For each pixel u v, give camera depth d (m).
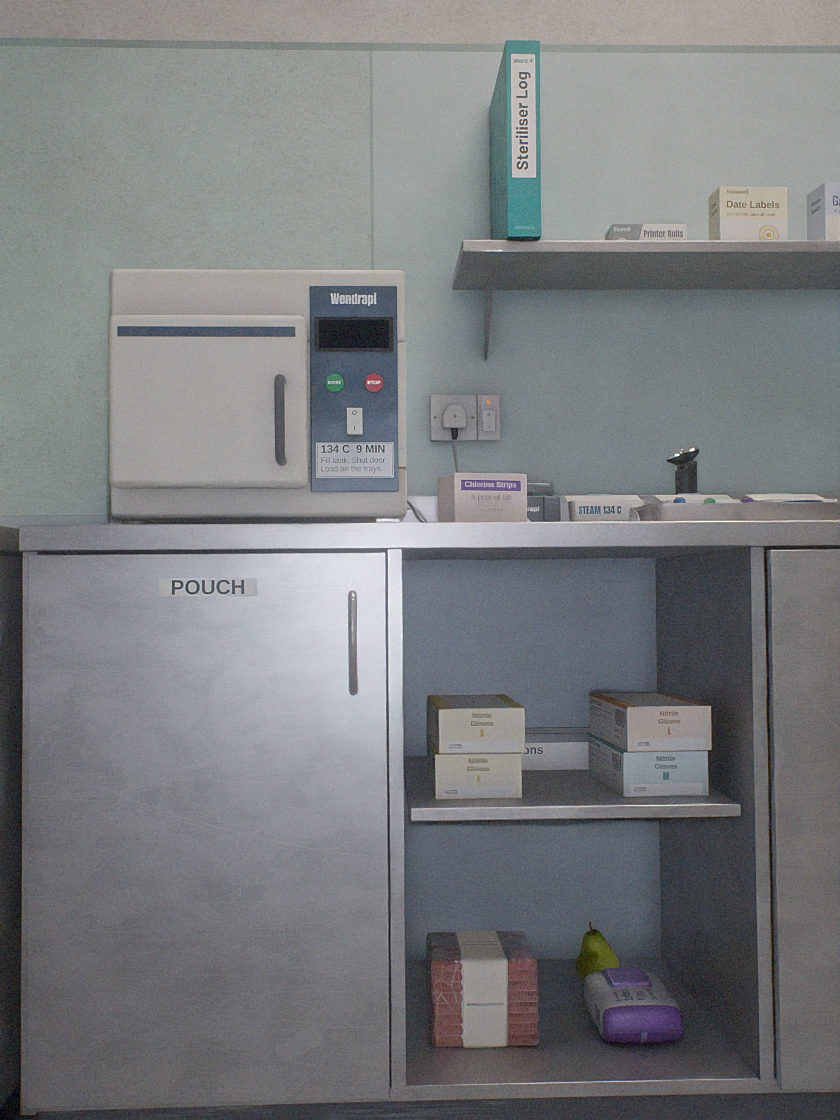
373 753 1.685
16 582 1.738
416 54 2.318
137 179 2.291
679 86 2.337
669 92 2.335
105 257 2.285
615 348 2.319
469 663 2.293
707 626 1.955
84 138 2.289
